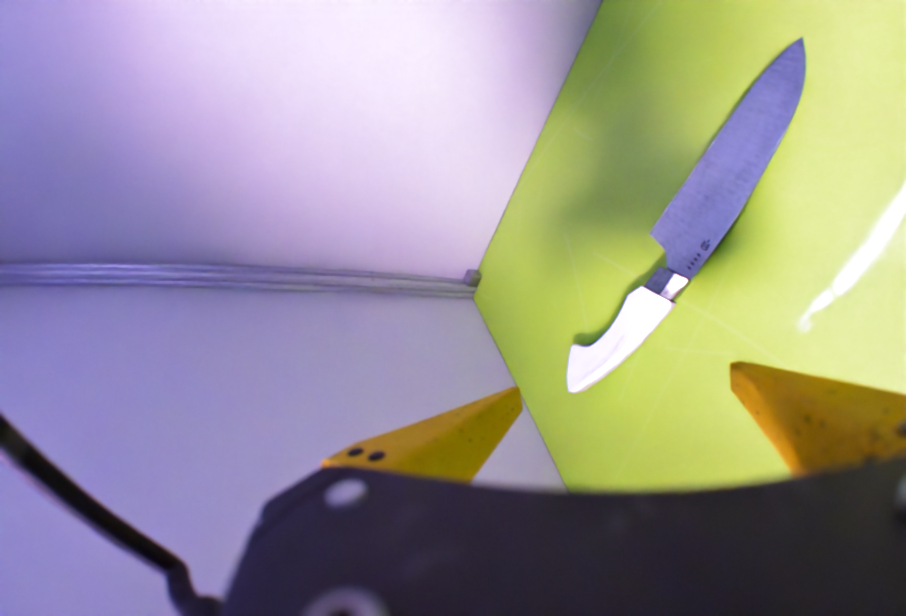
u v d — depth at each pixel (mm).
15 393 113
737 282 150
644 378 211
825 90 83
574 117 269
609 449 234
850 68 67
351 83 224
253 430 213
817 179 101
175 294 267
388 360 319
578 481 261
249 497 176
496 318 398
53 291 187
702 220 161
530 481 268
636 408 215
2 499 67
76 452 126
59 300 186
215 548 141
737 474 140
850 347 91
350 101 236
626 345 210
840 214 92
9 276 150
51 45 77
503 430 113
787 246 121
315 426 238
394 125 266
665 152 189
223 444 194
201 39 147
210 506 158
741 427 143
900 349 67
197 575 123
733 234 151
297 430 229
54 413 130
